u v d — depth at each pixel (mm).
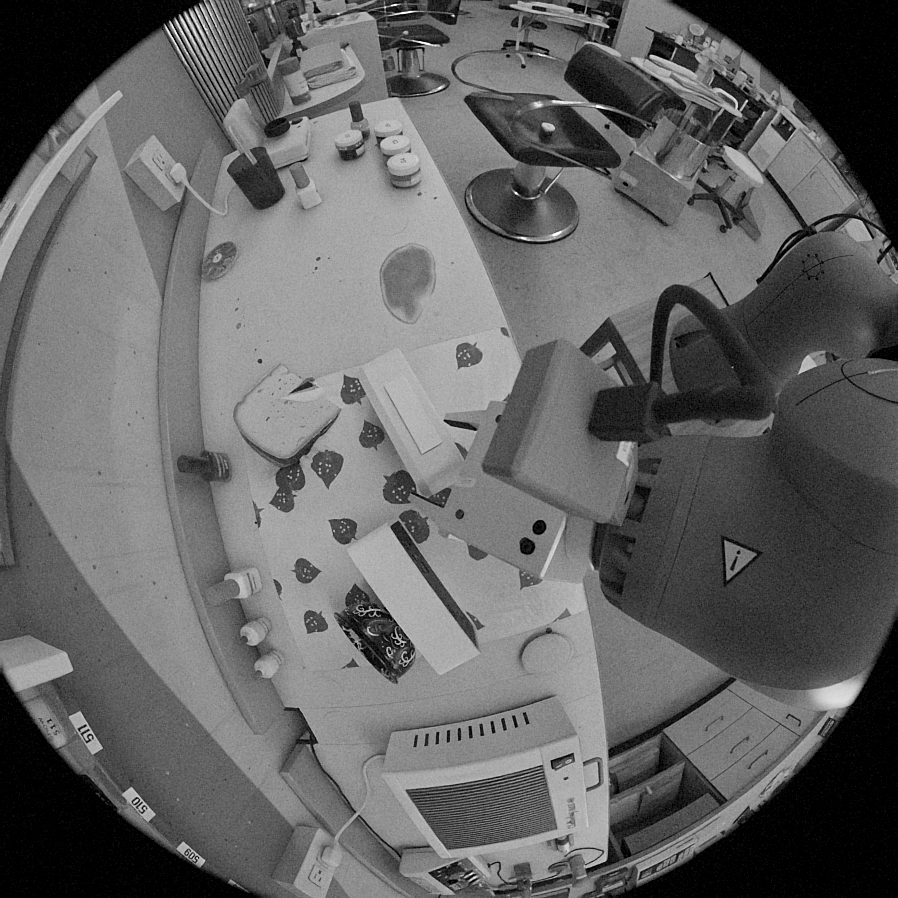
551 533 161
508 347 367
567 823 194
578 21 996
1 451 84
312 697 318
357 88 566
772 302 265
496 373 363
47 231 107
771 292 263
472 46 1771
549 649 312
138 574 217
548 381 72
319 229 404
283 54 552
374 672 323
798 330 232
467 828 205
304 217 410
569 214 1309
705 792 417
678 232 1336
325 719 313
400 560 272
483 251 1329
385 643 254
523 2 938
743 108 728
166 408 303
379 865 207
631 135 722
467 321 375
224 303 394
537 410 71
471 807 211
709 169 1442
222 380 377
